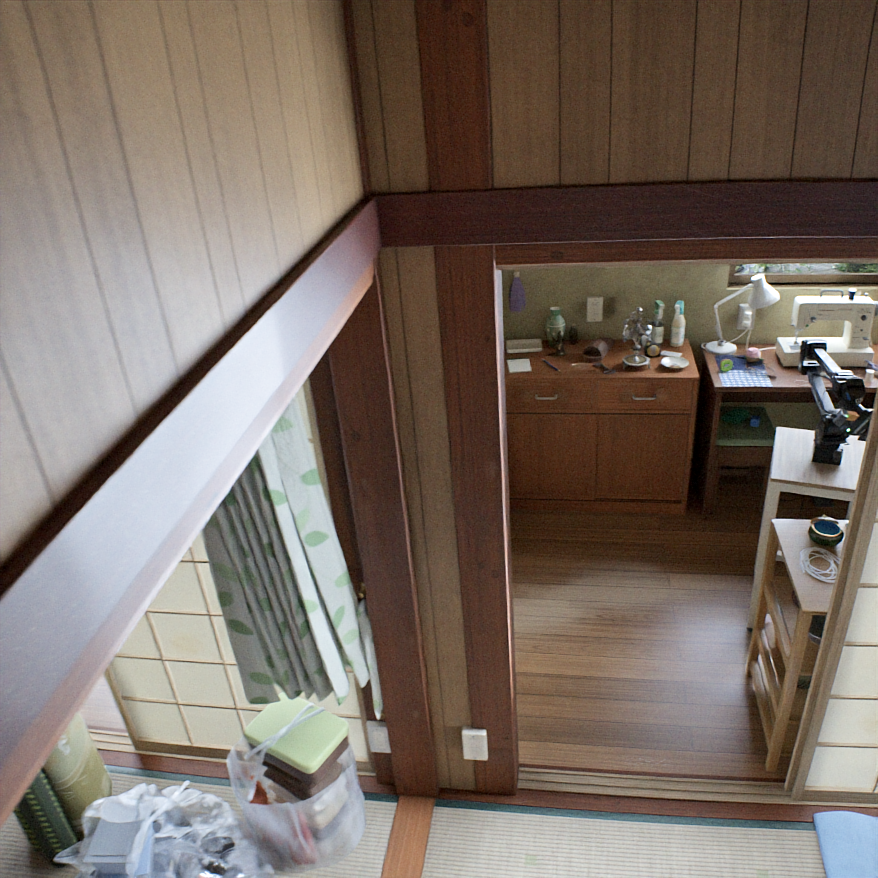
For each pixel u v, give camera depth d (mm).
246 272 1052
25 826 2399
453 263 1703
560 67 1490
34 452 639
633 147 1543
